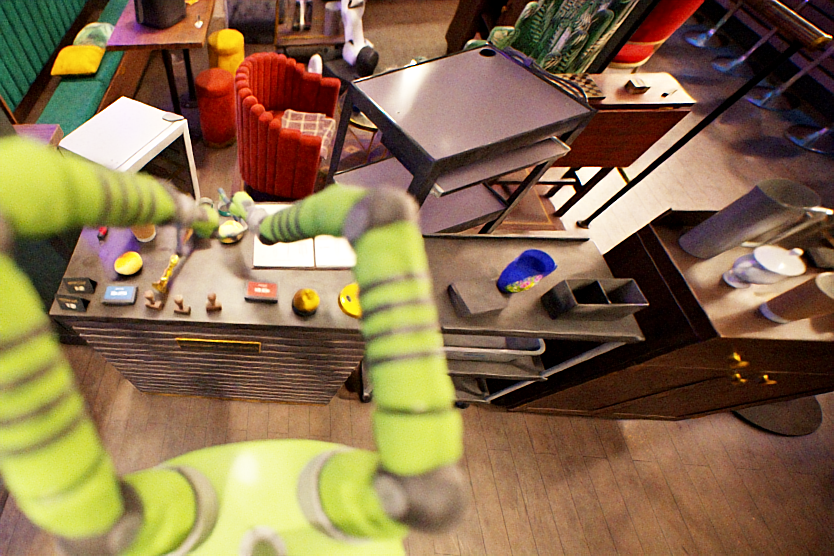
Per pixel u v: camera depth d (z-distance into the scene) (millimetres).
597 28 1596
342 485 493
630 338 932
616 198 1997
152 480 540
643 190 2304
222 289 996
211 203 1161
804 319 867
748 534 1404
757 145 2435
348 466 515
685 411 1411
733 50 2992
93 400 1847
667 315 977
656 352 1001
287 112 2166
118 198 400
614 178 2371
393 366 410
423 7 3714
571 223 2211
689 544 1401
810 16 2600
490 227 1480
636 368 1077
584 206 2271
